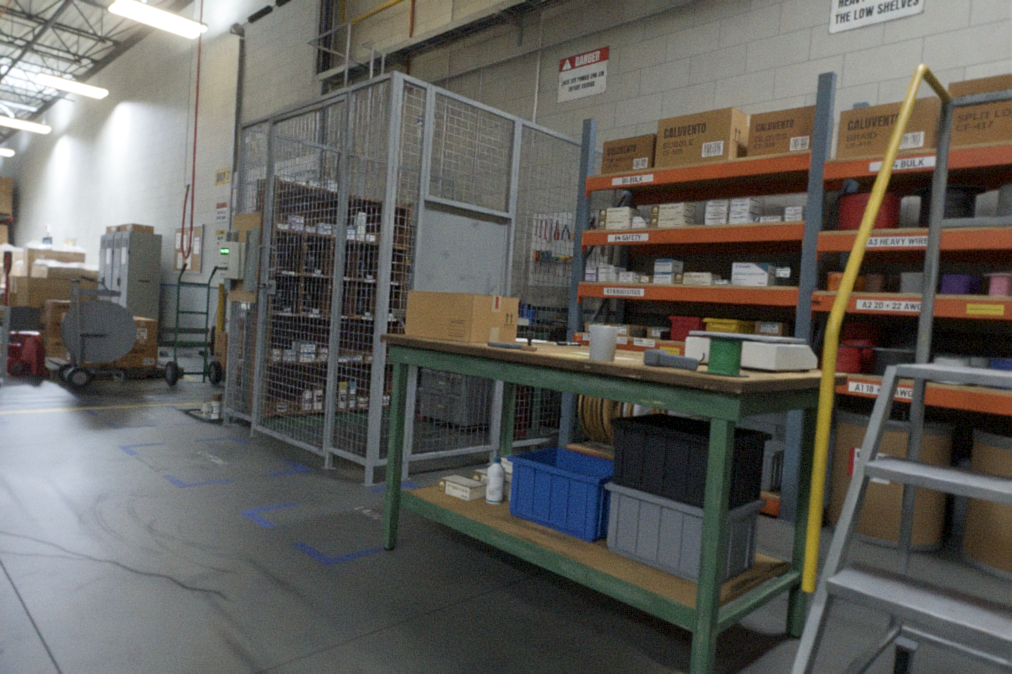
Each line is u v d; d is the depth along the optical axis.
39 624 1.871
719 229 3.697
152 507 2.931
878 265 3.715
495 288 4.141
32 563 2.267
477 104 3.864
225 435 4.509
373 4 7.344
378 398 3.533
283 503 3.122
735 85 4.335
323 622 2.002
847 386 3.211
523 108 5.685
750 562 2.021
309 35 8.345
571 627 2.085
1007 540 2.797
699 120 3.821
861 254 1.409
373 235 5.597
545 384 2.044
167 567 2.314
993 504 2.855
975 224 1.803
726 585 1.901
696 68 4.537
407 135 6.847
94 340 6.170
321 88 7.928
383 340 2.596
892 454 3.109
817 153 3.334
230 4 10.091
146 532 2.629
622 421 2.069
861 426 3.204
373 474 3.767
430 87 3.613
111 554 2.391
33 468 3.399
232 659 1.764
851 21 3.841
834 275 3.306
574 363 1.921
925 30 3.578
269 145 4.433
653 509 1.996
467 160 6.180
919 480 1.454
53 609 1.962
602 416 4.268
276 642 1.867
